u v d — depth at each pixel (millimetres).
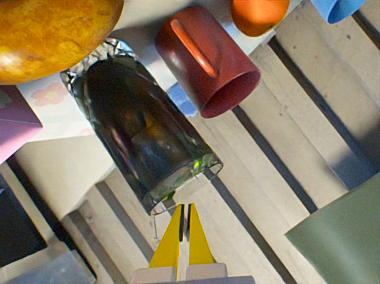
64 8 182
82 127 374
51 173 743
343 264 435
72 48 192
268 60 525
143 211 695
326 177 546
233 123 565
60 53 188
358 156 505
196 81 305
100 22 196
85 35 192
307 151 550
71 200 734
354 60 480
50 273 766
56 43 184
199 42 304
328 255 443
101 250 748
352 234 410
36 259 670
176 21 277
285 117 554
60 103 313
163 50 319
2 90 217
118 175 704
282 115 555
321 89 525
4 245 847
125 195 706
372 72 474
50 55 185
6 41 172
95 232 756
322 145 517
